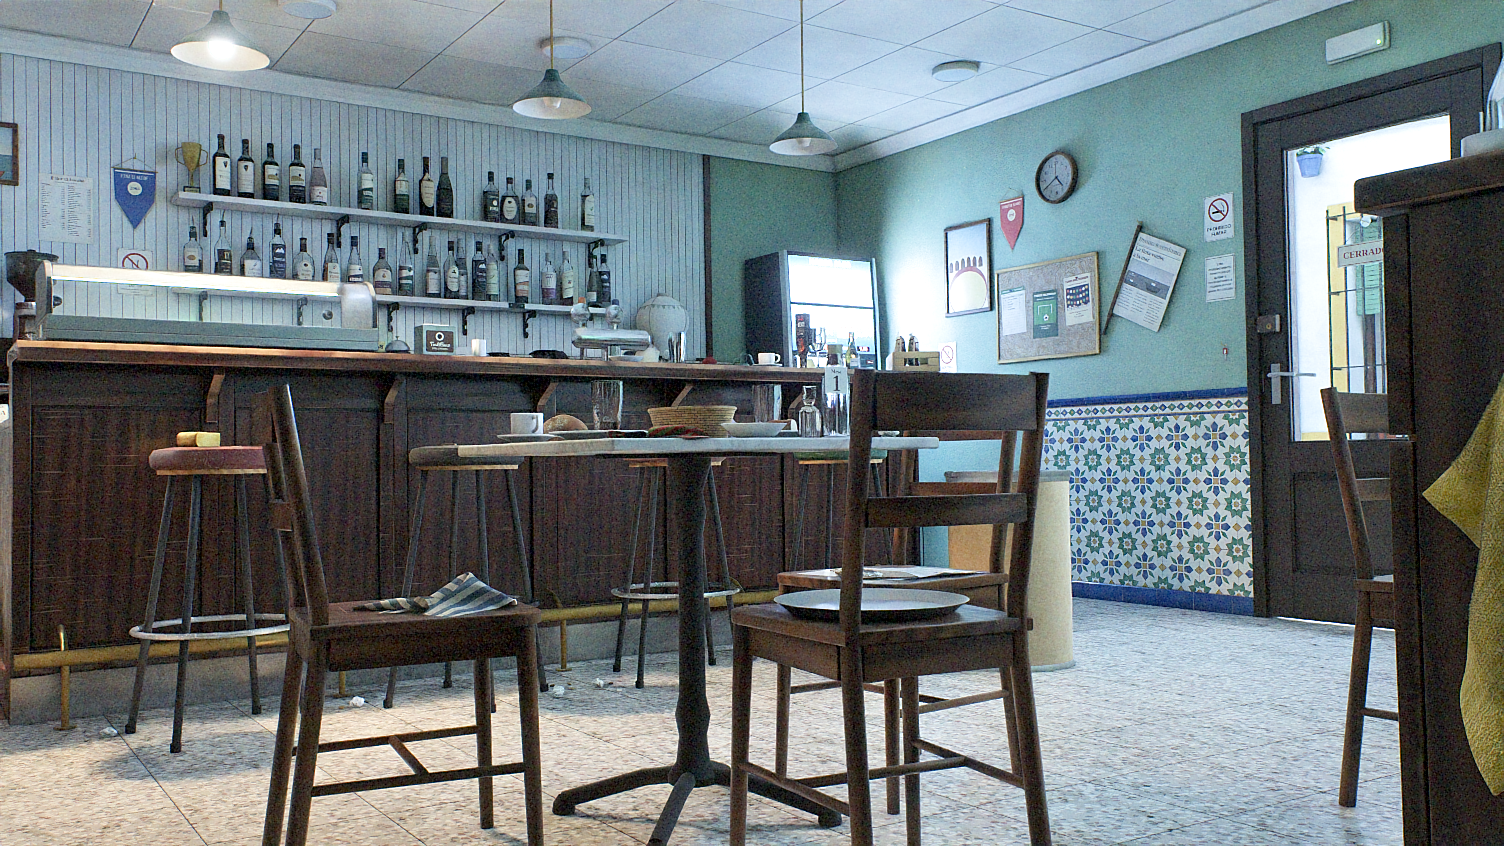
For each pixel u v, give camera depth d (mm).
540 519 4420
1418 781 906
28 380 3593
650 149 7261
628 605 4421
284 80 6125
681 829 2420
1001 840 2324
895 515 1833
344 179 6305
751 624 2057
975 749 3046
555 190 6927
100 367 3709
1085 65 6181
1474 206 874
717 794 2668
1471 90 4737
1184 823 2420
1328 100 5193
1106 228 6166
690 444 2116
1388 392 924
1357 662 2512
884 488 5279
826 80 6347
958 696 3723
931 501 1851
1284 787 2674
